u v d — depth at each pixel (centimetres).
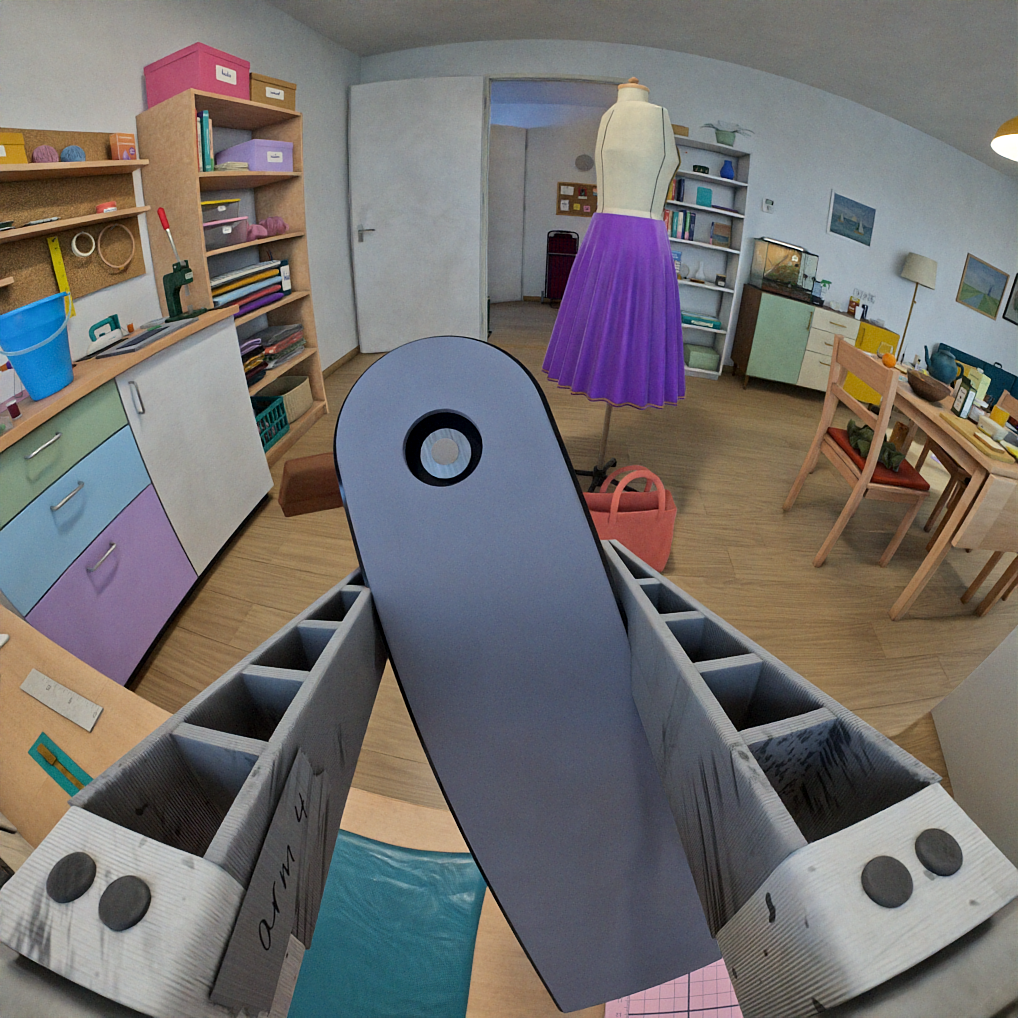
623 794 6.7
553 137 396.1
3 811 15.7
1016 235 183.1
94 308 101.3
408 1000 14.5
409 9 146.8
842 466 143.4
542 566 7.4
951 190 187.1
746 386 307.9
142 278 120.8
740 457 221.3
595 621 7.2
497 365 7.9
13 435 53.0
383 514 7.4
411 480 7.5
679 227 261.2
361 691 6.2
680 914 6.2
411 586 7.3
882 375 109.1
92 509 81.1
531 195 445.0
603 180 115.1
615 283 122.9
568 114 375.3
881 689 103.1
